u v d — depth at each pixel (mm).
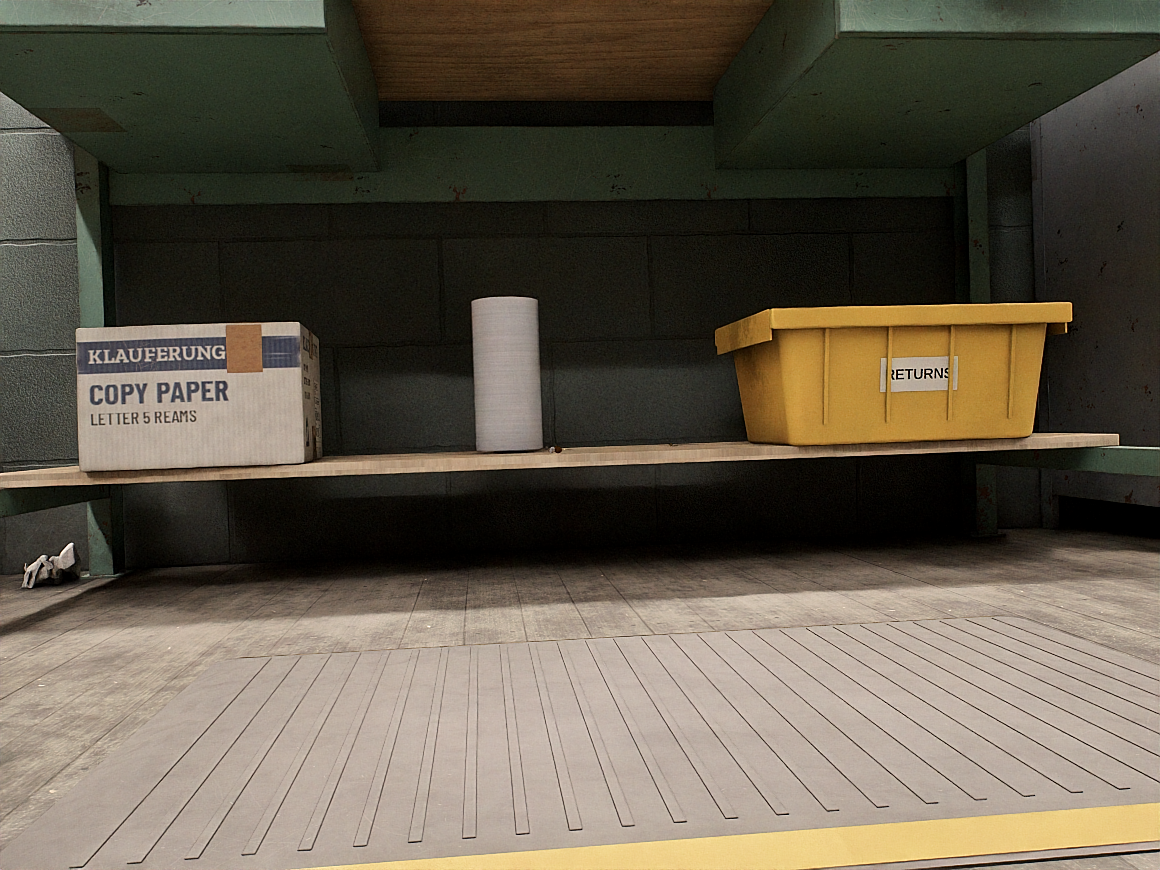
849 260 2002
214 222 1876
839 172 1940
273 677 946
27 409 1843
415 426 1915
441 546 1921
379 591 1511
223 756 716
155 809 620
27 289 1842
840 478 2002
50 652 1153
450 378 1922
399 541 1913
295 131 1564
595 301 1950
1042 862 536
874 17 1238
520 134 1877
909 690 826
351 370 1903
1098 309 1828
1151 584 1354
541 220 1938
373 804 613
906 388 1486
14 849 588
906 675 878
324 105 1444
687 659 963
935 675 874
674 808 591
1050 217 1970
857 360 1473
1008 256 2036
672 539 1967
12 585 1703
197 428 1394
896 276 2012
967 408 1502
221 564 1879
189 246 1871
